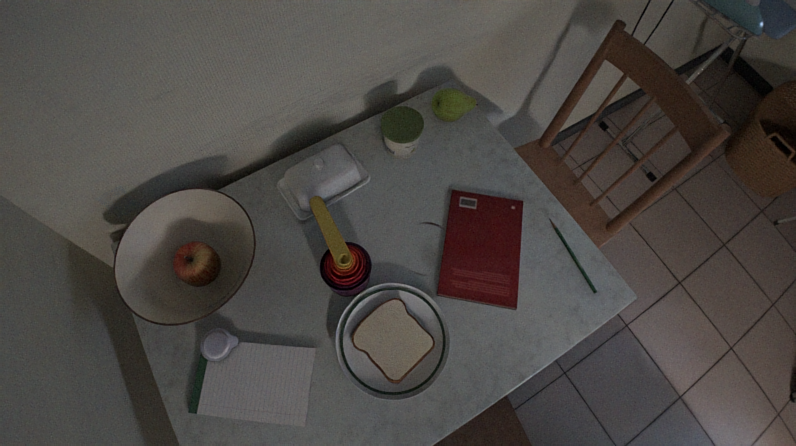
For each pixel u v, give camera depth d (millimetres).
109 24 491
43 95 509
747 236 1603
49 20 442
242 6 578
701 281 1521
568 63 1265
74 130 578
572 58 1252
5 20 407
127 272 667
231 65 649
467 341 703
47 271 619
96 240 783
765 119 1853
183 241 750
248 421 646
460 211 798
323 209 707
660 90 867
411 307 717
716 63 2028
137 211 787
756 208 1660
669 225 1621
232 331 706
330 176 767
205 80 644
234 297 731
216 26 581
